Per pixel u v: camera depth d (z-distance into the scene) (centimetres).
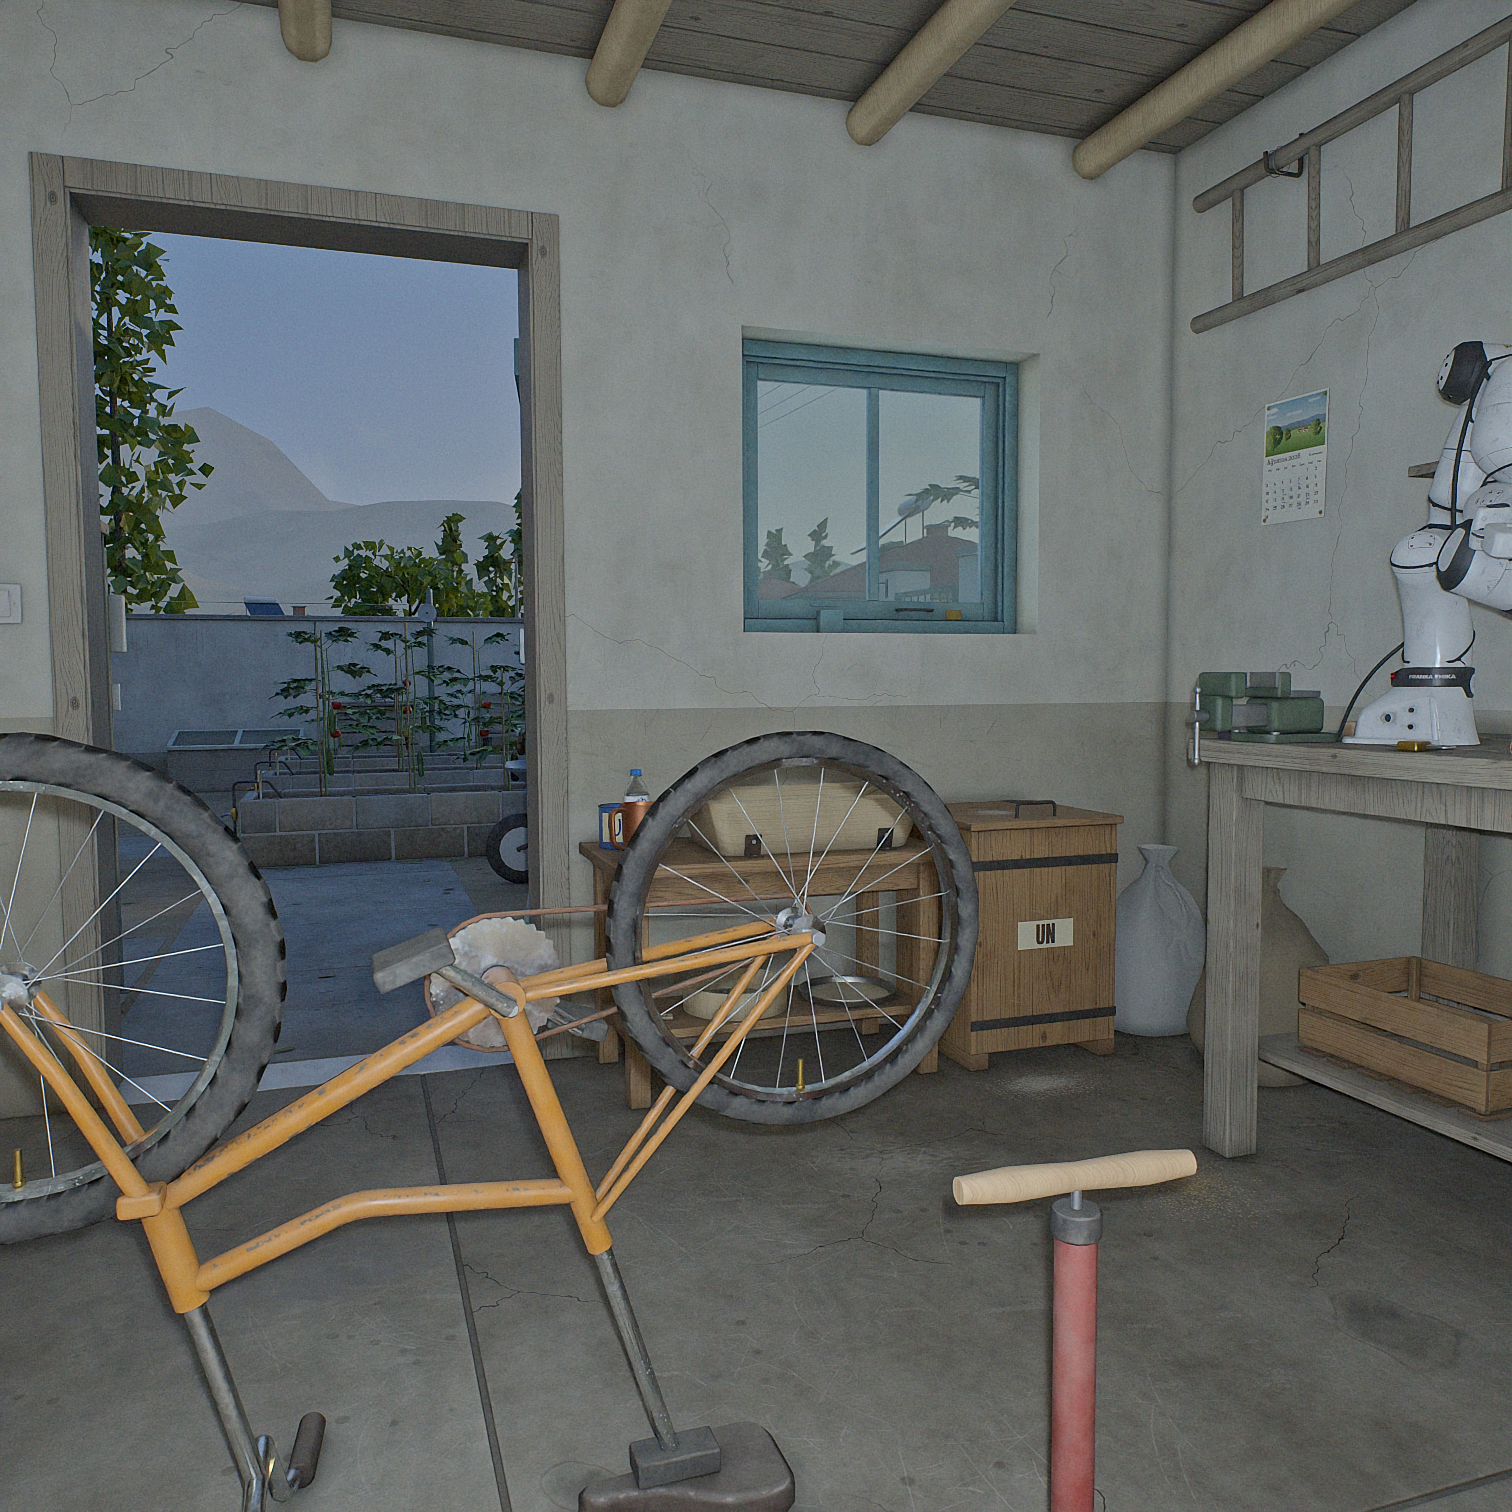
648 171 302.2
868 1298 188.7
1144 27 282.7
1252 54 276.3
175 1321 182.9
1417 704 216.6
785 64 298.8
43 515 263.9
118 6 262.5
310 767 933.3
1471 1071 204.2
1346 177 292.7
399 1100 278.6
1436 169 268.8
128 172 264.4
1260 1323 180.7
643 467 306.4
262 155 273.5
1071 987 304.9
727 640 316.6
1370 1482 145.0
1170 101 301.4
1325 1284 192.2
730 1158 244.0
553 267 295.3
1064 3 272.4
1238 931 239.5
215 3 268.5
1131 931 327.7
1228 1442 152.7
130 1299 189.5
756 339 325.8
